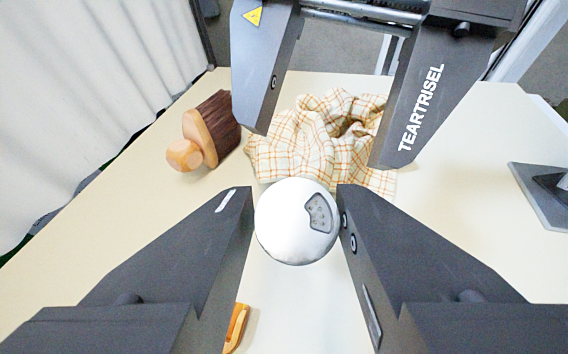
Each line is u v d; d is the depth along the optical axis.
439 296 0.053
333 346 0.233
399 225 0.079
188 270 0.063
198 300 0.054
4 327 0.259
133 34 0.458
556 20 1.143
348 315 0.251
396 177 0.379
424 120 0.100
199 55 0.682
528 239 0.298
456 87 0.099
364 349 0.230
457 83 0.099
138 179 0.408
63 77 0.356
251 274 0.286
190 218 0.088
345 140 0.325
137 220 0.349
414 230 0.077
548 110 0.491
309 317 0.251
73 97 0.370
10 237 0.322
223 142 0.396
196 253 0.069
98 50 0.398
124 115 0.474
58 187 0.365
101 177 0.416
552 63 1.232
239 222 0.088
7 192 0.316
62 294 0.281
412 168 0.393
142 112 0.504
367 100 0.360
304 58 1.544
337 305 0.258
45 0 0.324
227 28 1.516
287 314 0.254
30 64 0.312
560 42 1.157
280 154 0.310
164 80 0.578
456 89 0.099
